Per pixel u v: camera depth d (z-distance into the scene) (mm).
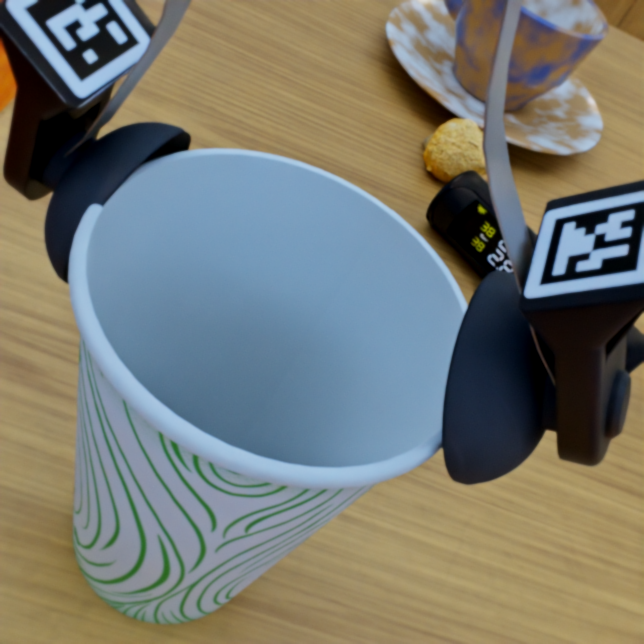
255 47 406
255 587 216
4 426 218
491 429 122
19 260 258
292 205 172
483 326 122
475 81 439
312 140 370
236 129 352
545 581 255
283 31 428
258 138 354
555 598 252
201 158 155
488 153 102
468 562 248
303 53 421
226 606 209
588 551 271
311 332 192
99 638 192
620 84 572
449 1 460
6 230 264
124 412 123
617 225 107
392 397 171
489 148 102
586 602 256
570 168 454
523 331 124
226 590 179
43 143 138
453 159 372
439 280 161
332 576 227
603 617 255
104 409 130
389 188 369
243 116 361
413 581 236
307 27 442
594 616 254
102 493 153
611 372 119
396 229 167
